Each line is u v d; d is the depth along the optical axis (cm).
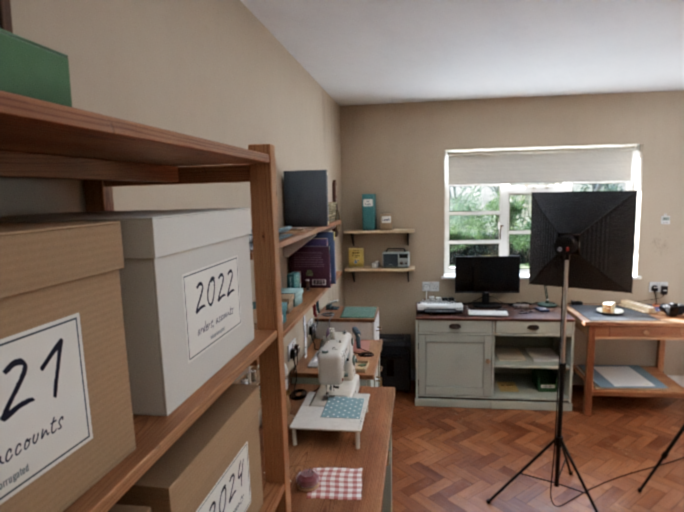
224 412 80.2
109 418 47.4
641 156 397.4
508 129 408.4
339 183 425.1
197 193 152.3
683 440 327.4
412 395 417.3
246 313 87.0
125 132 46.7
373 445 189.8
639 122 391.9
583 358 424.9
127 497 60.5
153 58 126.5
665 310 369.7
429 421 369.0
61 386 41.2
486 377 385.0
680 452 312.6
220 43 169.8
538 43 254.3
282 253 247.1
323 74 312.2
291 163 265.2
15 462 36.4
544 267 263.2
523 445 329.7
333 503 154.4
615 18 217.1
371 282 444.6
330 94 376.4
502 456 316.8
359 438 187.3
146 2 123.0
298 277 230.7
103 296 46.7
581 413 373.5
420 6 200.0
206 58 158.6
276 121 237.3
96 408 45.6
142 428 56.4
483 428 355.4
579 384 426.9
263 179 93.1
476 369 386.2
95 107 103.6
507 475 295.3
